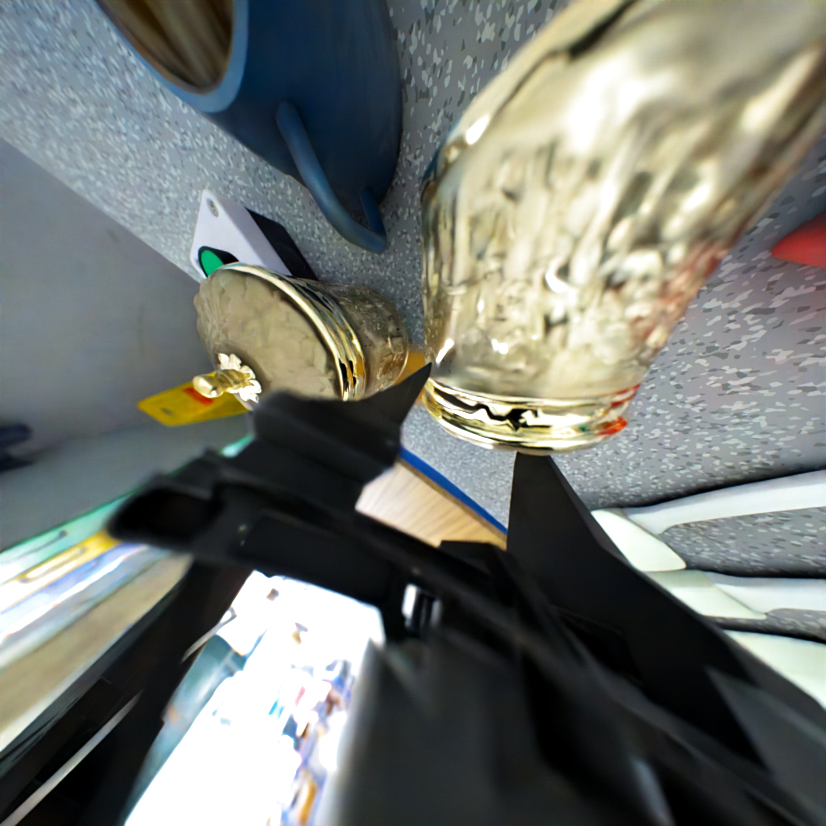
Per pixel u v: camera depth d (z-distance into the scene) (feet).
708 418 0.479
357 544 0.170
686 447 0.513
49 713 0.573
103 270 3.367
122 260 3.408
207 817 22.216
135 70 0.625
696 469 0.526
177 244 0.824
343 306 0.419
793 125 0.181
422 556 0.191
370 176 0.438
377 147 0.413
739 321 0.414
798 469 0.480
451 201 0.235
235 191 0.651
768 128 0.173
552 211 0.191
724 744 0.196
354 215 0.534
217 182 0.661
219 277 0.342
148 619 0.685
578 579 0.276
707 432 0.490
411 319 0.609
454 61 0.408
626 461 0.566
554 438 0.276
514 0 0.375
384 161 0.441
